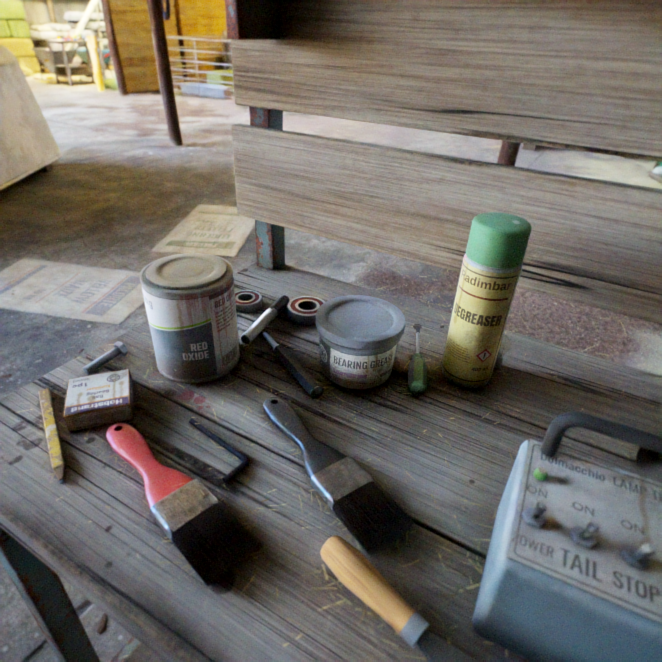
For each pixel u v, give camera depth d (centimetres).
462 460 51.1
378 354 57.4
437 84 57.7
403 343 69.7
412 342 70.0
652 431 56.0
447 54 55.7
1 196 377.4
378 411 57.2
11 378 190.7
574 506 34.6
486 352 58.2
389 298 81.1
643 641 28.6
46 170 438.4
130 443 49.5
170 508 42.9
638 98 48.6
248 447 51.6
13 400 56.5
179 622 36.4
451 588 39.4
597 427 35.5
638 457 51.4
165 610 37.1
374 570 37.8
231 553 39.8
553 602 30.5
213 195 398.9
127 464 49.1
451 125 59.0
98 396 54.0
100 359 61.9
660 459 52.0
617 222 54.5
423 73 57.9
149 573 39.5
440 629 36.7
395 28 57.2
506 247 50.8
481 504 46.5
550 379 63.7
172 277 55.8
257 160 76.4
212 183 428.1
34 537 41.9
